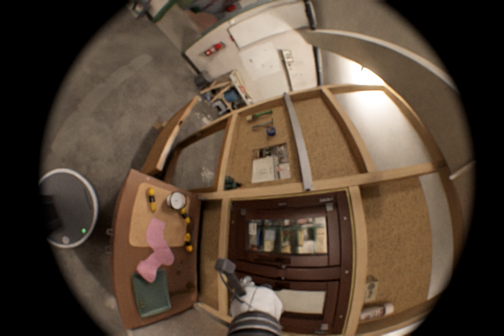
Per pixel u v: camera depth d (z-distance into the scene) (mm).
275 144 658
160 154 588
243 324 55
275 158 2847
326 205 368
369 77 520
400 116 383
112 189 526
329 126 552
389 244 238
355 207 319
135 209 277
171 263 349
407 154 408
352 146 437
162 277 284
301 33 866
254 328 52
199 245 607
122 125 597
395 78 215
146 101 800
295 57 1288
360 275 216
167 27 606
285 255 363
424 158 259
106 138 463
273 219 436
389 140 581
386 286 164
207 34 873
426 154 239
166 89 1023
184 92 1325
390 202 294
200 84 1552
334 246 304
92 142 340
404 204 253
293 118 587
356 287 201
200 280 504
